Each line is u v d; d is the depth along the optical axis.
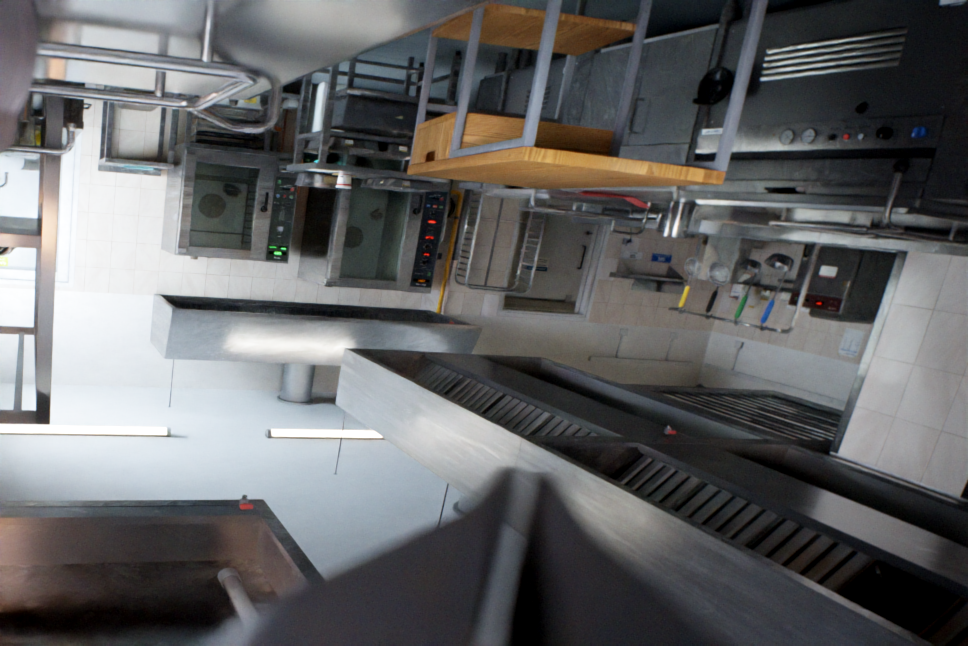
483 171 2.301
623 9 3.444
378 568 0.087
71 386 7.438
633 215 4.535
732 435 4.117
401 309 7.944
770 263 3.676
